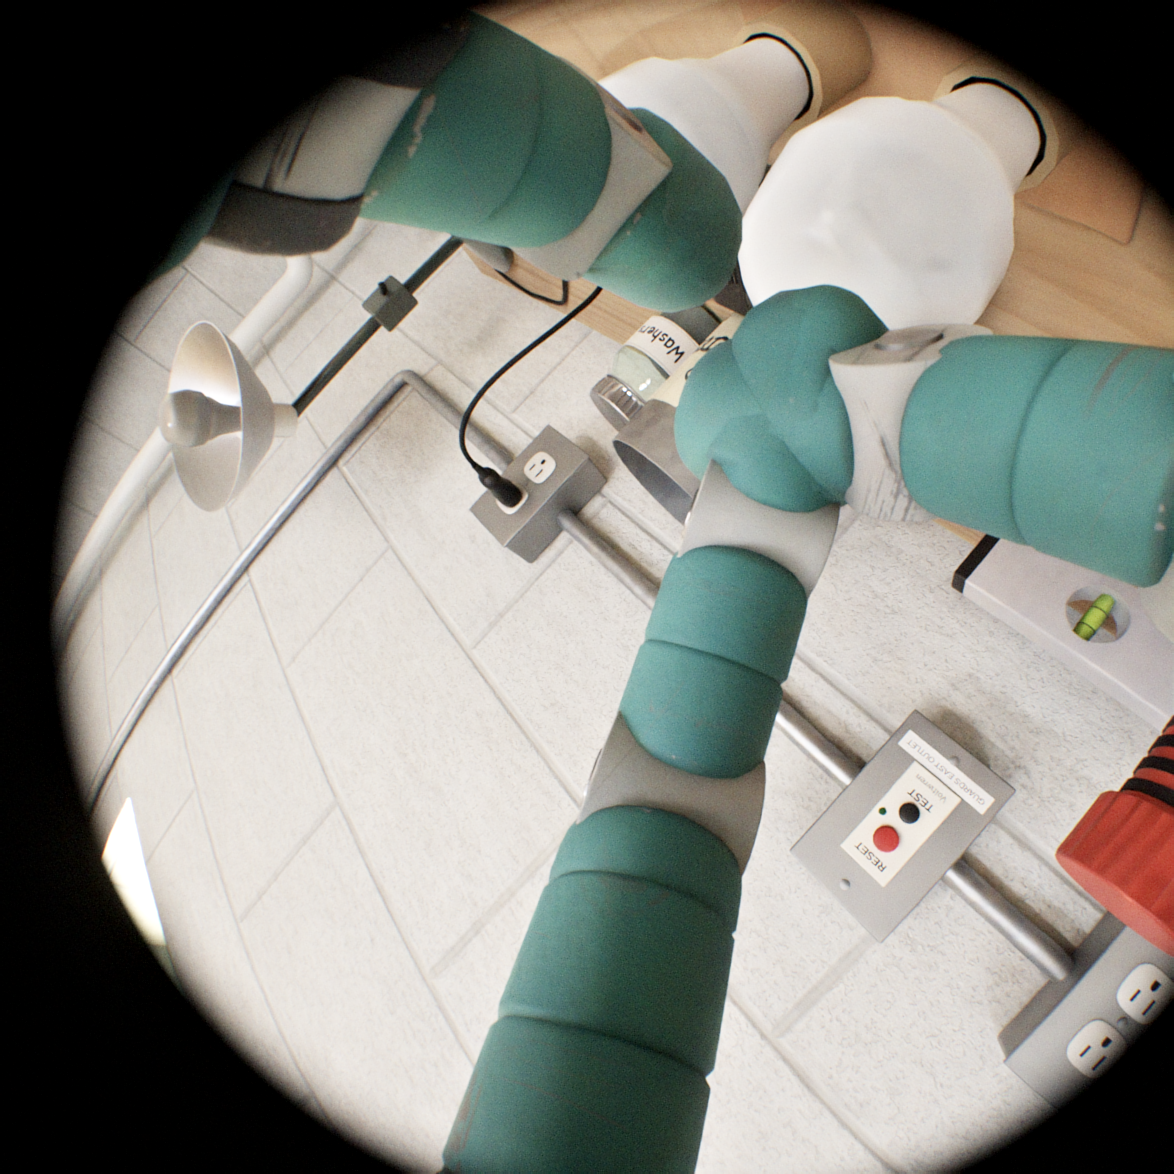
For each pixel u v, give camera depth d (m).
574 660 0.479
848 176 0.094
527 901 0.415
